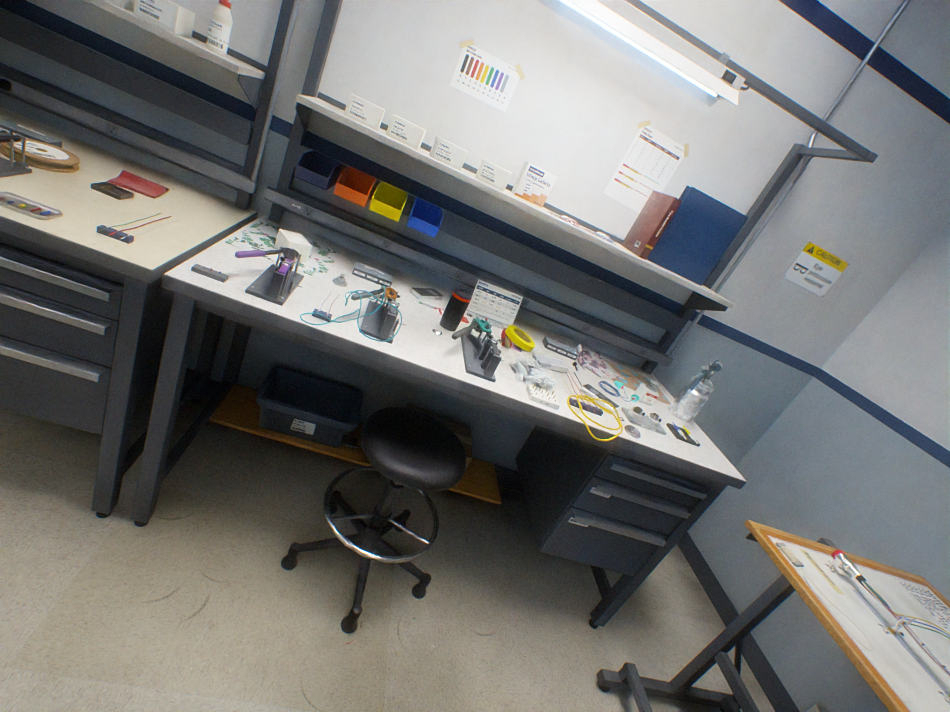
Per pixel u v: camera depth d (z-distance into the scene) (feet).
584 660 5.817
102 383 4.083
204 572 4.756
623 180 5.950
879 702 5.482
